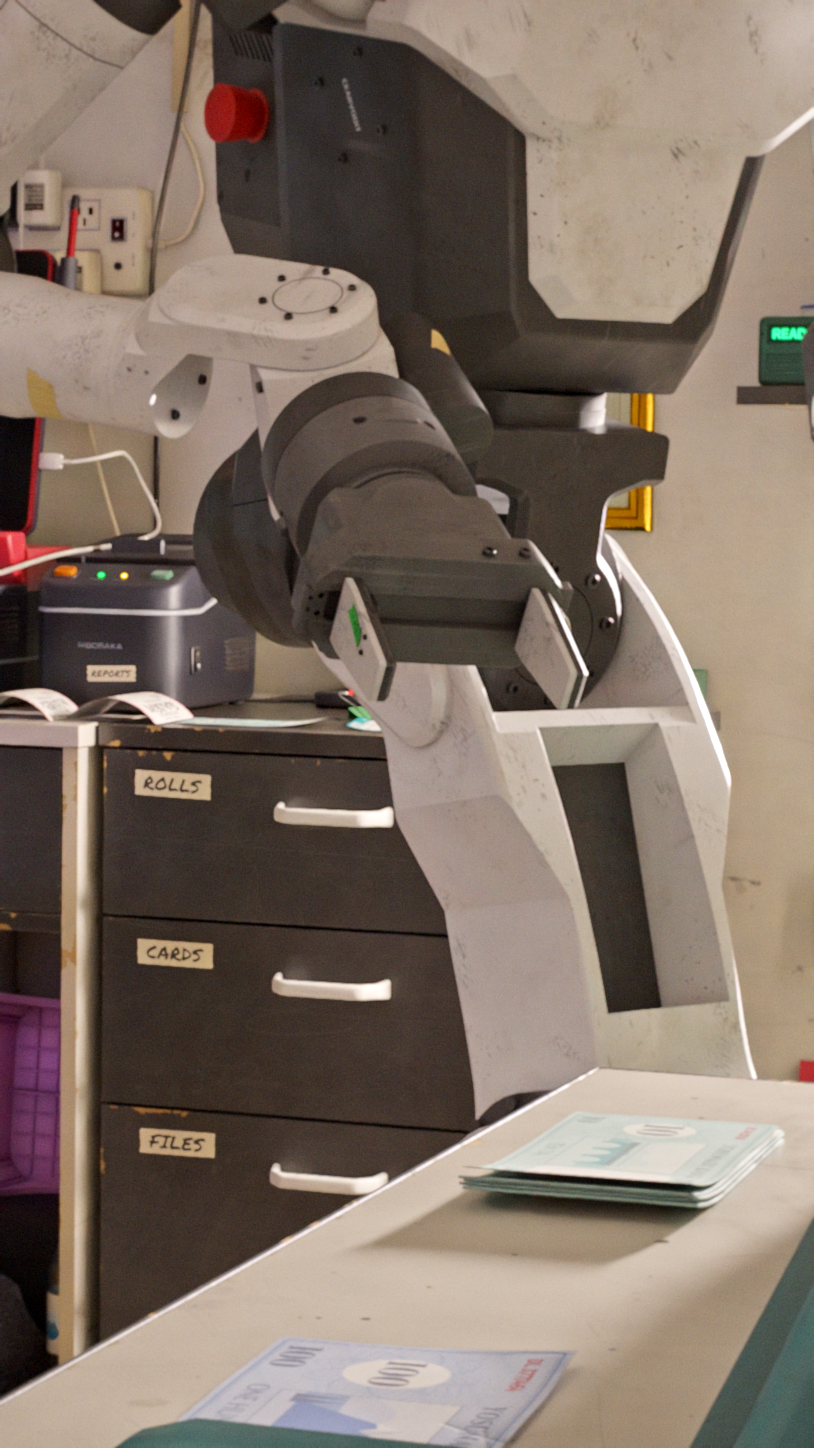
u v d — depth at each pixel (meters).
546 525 1.853
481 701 1.807
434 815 1.838
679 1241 0.943
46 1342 3.367
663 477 1.892
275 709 3.419
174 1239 3.206
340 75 1.803
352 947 3.129
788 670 3.492
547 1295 0.879
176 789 3.175
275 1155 3.167
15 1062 3.641
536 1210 0.980
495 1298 0.875
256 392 1.684
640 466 1.880
